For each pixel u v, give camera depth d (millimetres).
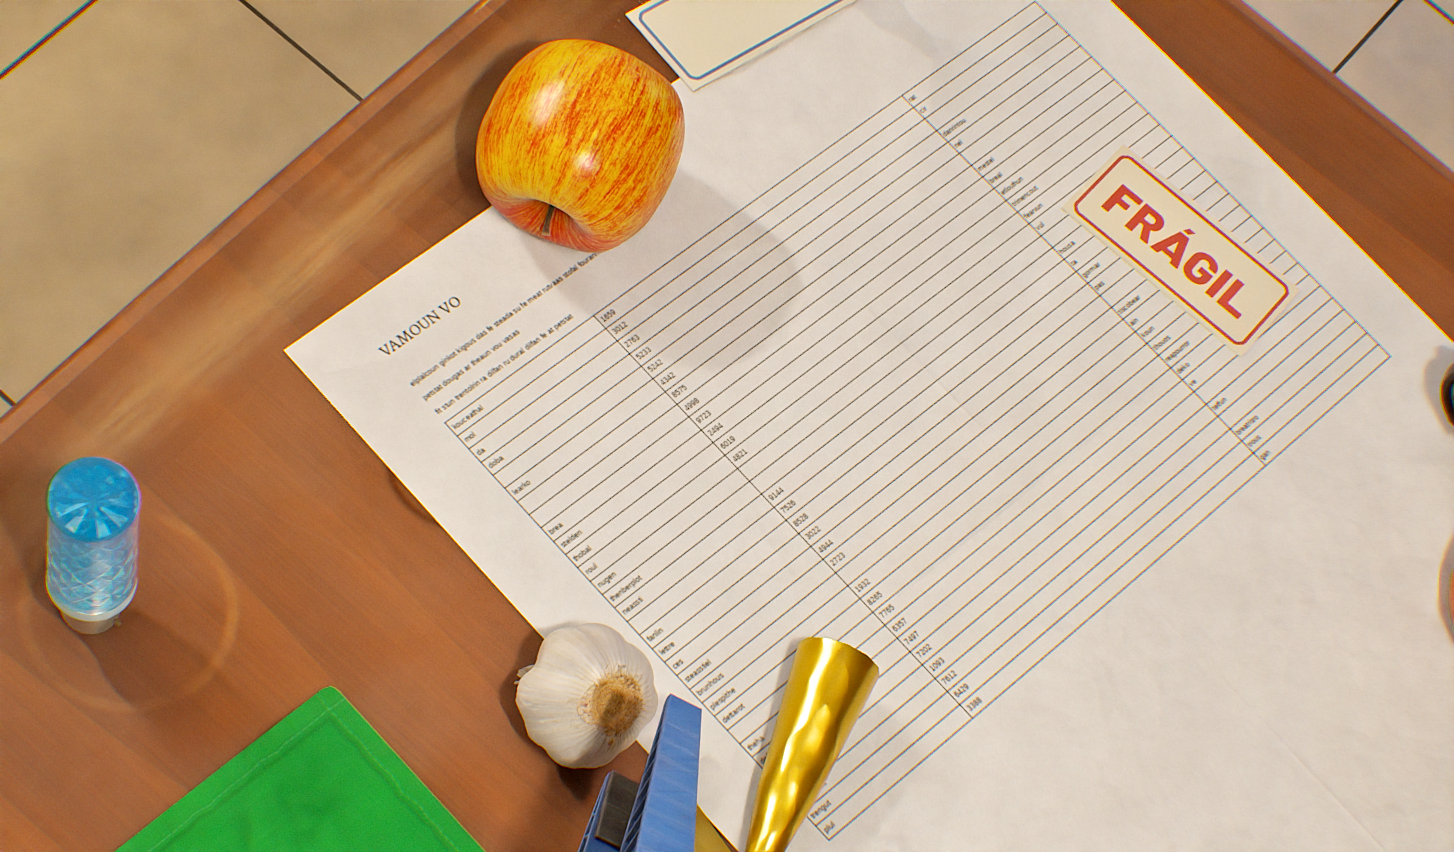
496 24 1265
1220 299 1270
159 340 1174
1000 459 1219
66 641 1114
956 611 1187
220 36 2129
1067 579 1202
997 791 1157
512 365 1197
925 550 1195
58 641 1113
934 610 1185
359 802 1108
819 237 1248
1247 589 1215
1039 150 1287
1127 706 1183
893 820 1144
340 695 1124
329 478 1162
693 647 1159
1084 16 1322
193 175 2077
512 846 1113
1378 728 1199
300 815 1101
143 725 1106
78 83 2092
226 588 1135
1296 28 2312
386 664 1134
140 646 1119
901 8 1305
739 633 1165
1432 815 1187
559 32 1269
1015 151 1284
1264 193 1300
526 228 1207
